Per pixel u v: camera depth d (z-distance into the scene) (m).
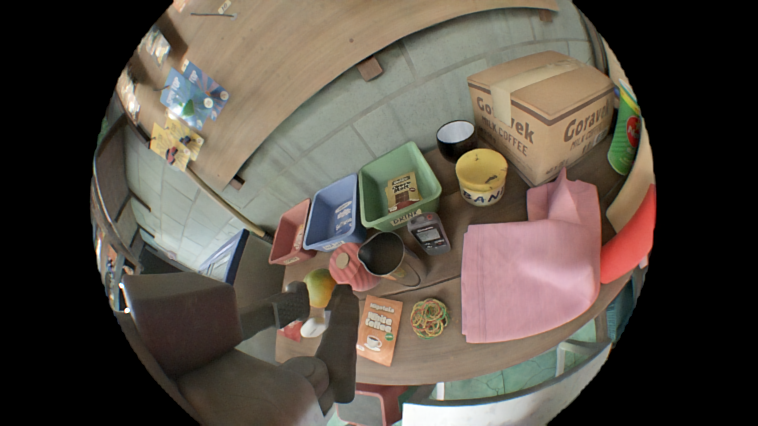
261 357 0.342
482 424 0.096
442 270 0.233
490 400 0.143
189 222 0.568
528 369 0.326
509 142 0.223
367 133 0.380
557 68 0.123
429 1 0.152
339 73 0.249
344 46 0.214
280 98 0.266
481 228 0.226
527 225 0.180
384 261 0.241
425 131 0.386
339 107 0.326
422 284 0.237
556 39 0.142
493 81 0.189
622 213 0.065
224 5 0.090
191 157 0.290
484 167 0.222
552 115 0.111
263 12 0.136
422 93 0.314
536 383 0.242
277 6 0.136
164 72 0.119
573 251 0.113
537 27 0.143
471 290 0.189
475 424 0.105
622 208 0.064
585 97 0.082
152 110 0.162
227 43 0.156
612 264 0.056
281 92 0.257
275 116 0.291
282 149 0.385
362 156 0.430
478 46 0.227
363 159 0.437
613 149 0.094
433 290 0.222
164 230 0.604
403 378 0.161
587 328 0.222
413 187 0.342
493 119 0.235
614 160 0.097
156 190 0.380
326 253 0.388
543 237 0.156
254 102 0.259
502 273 0.180
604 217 0.106
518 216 0.208
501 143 0.249
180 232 0.628
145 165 0.281
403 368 0.171
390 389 0.499
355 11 0.168
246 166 0.404
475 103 0.263
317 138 0.376
